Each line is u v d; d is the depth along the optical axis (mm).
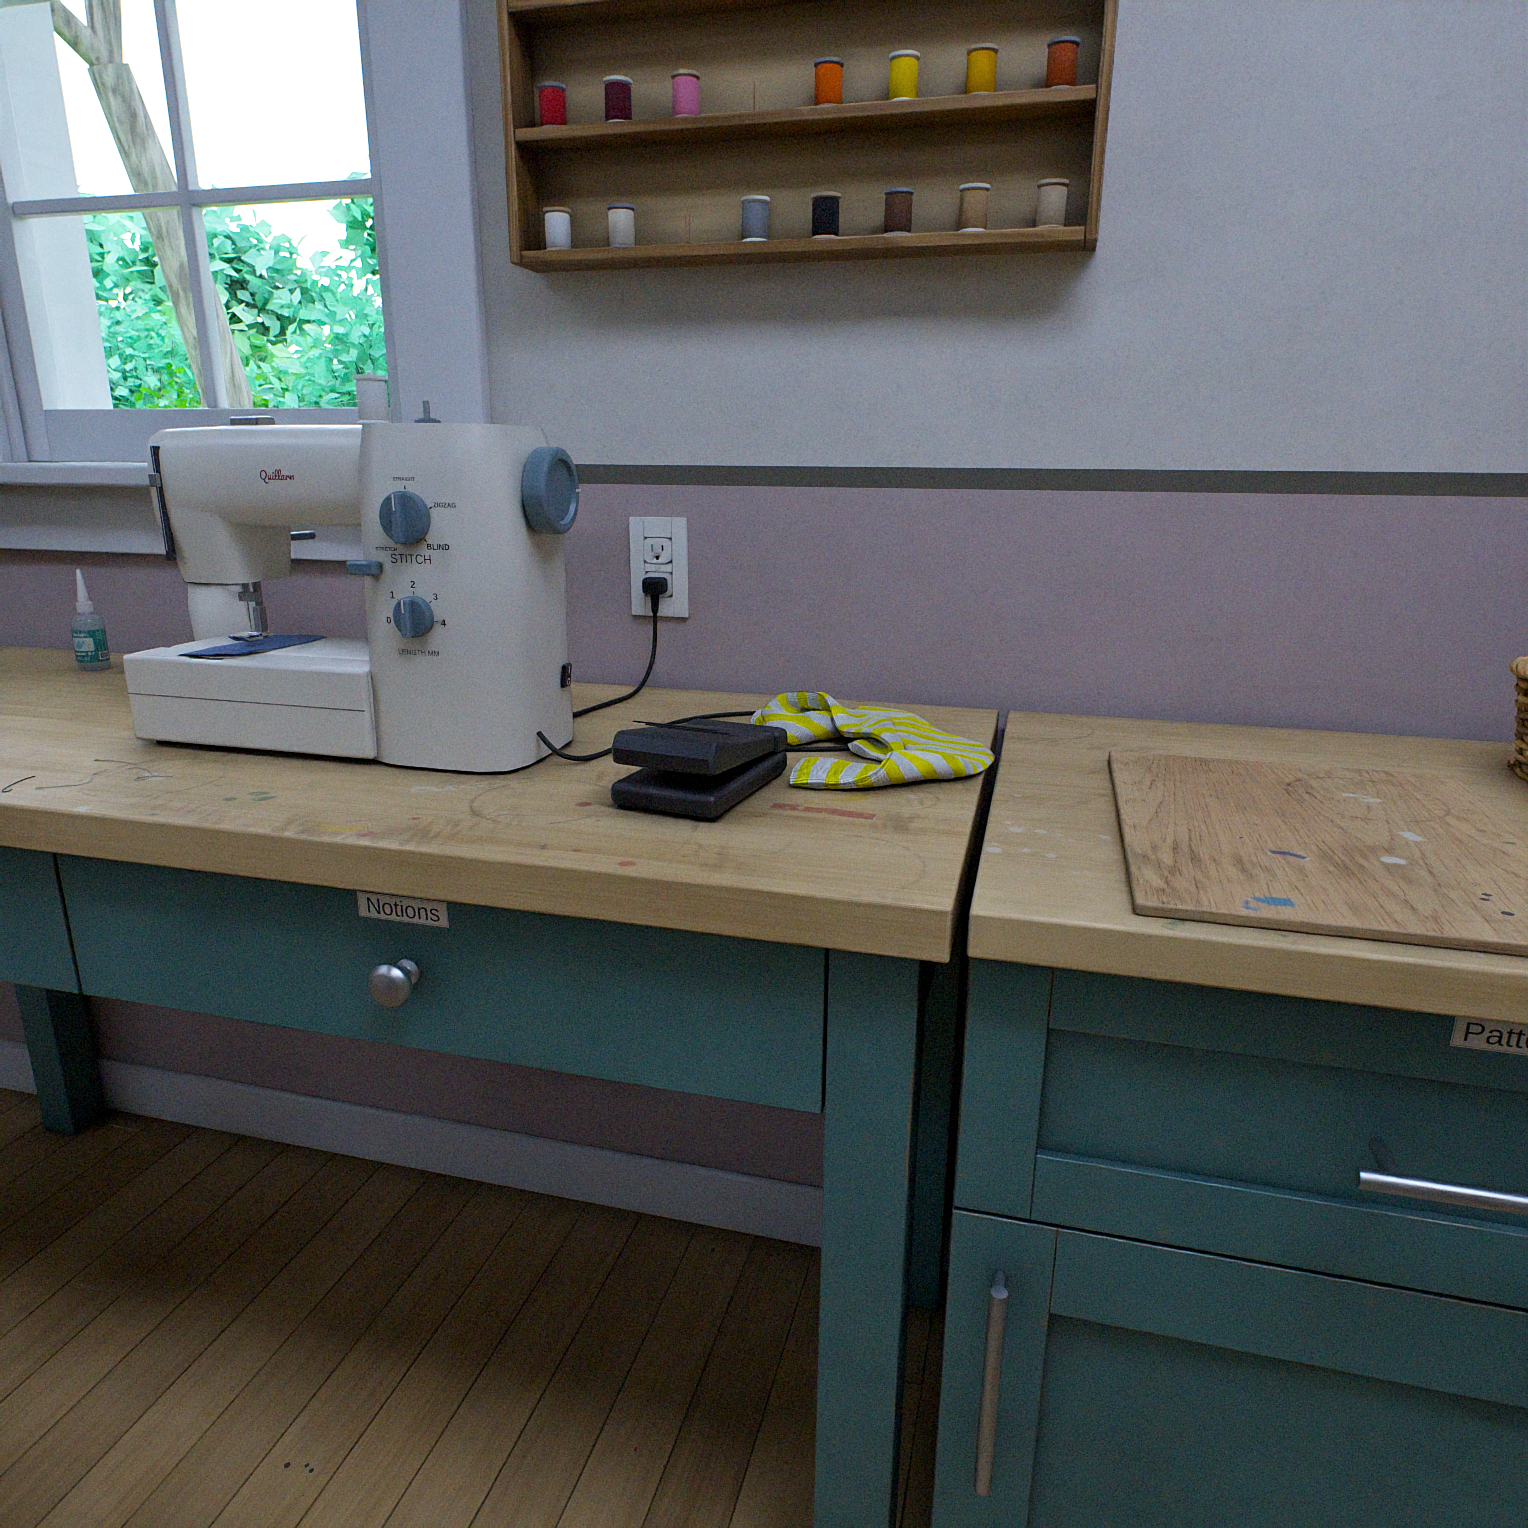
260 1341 1273
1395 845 733
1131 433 1072
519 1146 1515
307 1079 1605
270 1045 1606
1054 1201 708
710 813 790
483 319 1207
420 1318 1309
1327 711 1095
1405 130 948
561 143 1099
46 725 1065
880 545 1167
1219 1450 736
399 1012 809
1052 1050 687
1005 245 1013
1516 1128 624
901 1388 828
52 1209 1492
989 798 1213
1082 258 1041
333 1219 1477
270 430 908
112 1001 1668
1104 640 1133
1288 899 642
